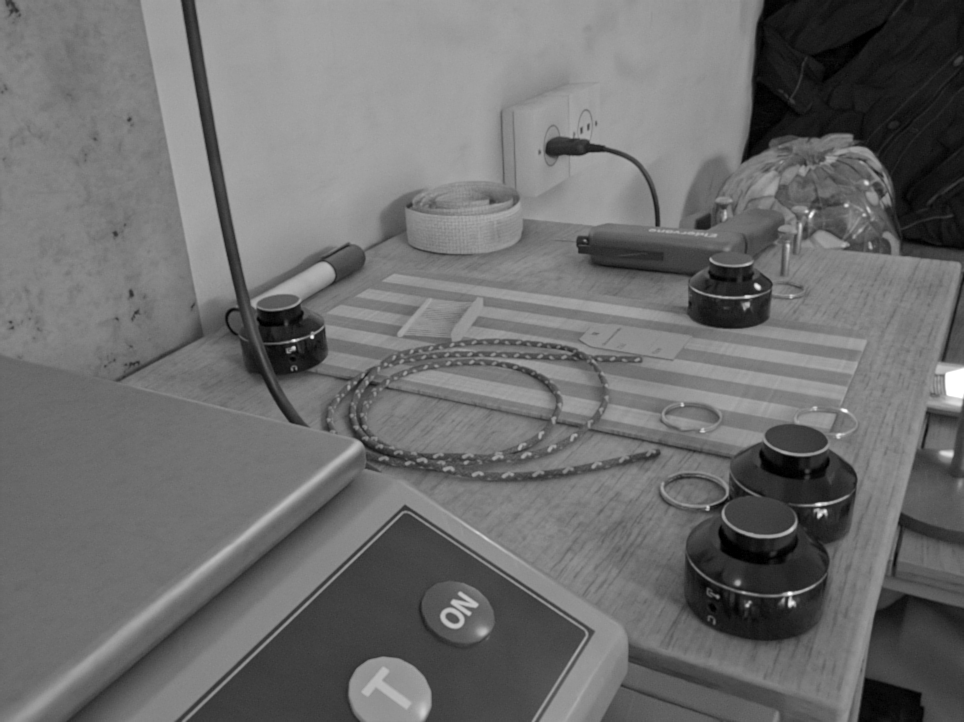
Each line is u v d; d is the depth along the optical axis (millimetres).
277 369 543
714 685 327
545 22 1002
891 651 1414
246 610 254
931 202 1672
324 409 511
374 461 459
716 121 1636
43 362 527
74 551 256
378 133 770
